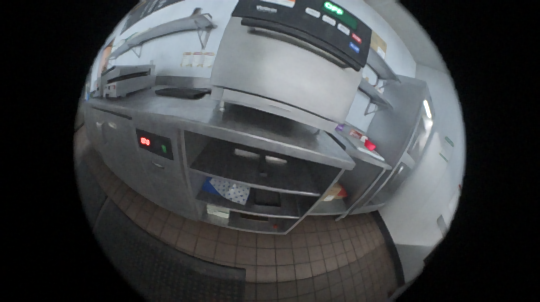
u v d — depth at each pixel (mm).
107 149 319
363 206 953
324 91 350
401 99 622
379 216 1142
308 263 675
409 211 656
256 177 535
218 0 405
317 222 1095
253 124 406
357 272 518
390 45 517
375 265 522
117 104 219
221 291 343
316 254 759
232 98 388
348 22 193
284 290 441
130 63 490
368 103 969
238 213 829
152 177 438
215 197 619
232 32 241
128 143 321
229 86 337
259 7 191
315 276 559
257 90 349
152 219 553
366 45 234
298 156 371
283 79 333
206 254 564
